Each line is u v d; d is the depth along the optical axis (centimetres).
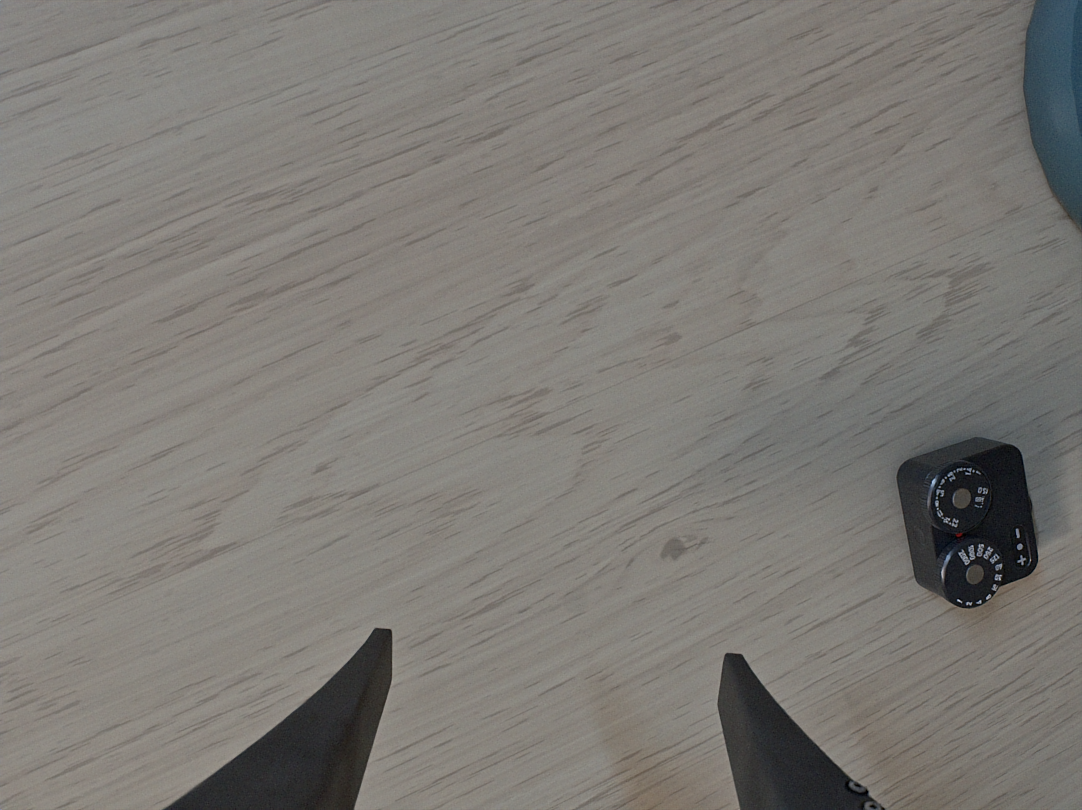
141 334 23.7
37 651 24.1
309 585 25.3
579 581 26.9
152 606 24.6
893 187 27.4
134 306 23.6
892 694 29.4
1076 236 28.8
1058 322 29.1
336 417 24.9
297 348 24.5
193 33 23.1
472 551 26.1
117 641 24.5
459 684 26.5
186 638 24.8
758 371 27.2
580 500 26.6
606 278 26.0
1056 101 26.5
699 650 27.9
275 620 25.2
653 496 27.0
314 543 25.2
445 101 24.6
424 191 24.7
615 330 26.2
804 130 26.6
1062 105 26.3
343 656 25.7
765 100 26.3
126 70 22.9
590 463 26.5
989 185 28.0
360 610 25.7
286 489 24.9
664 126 25.8
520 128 25.0
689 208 26.2
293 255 24.2
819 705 28.9
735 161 26.3
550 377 26.0
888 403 28.2
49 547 23.9
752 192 26.5
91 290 23.4
